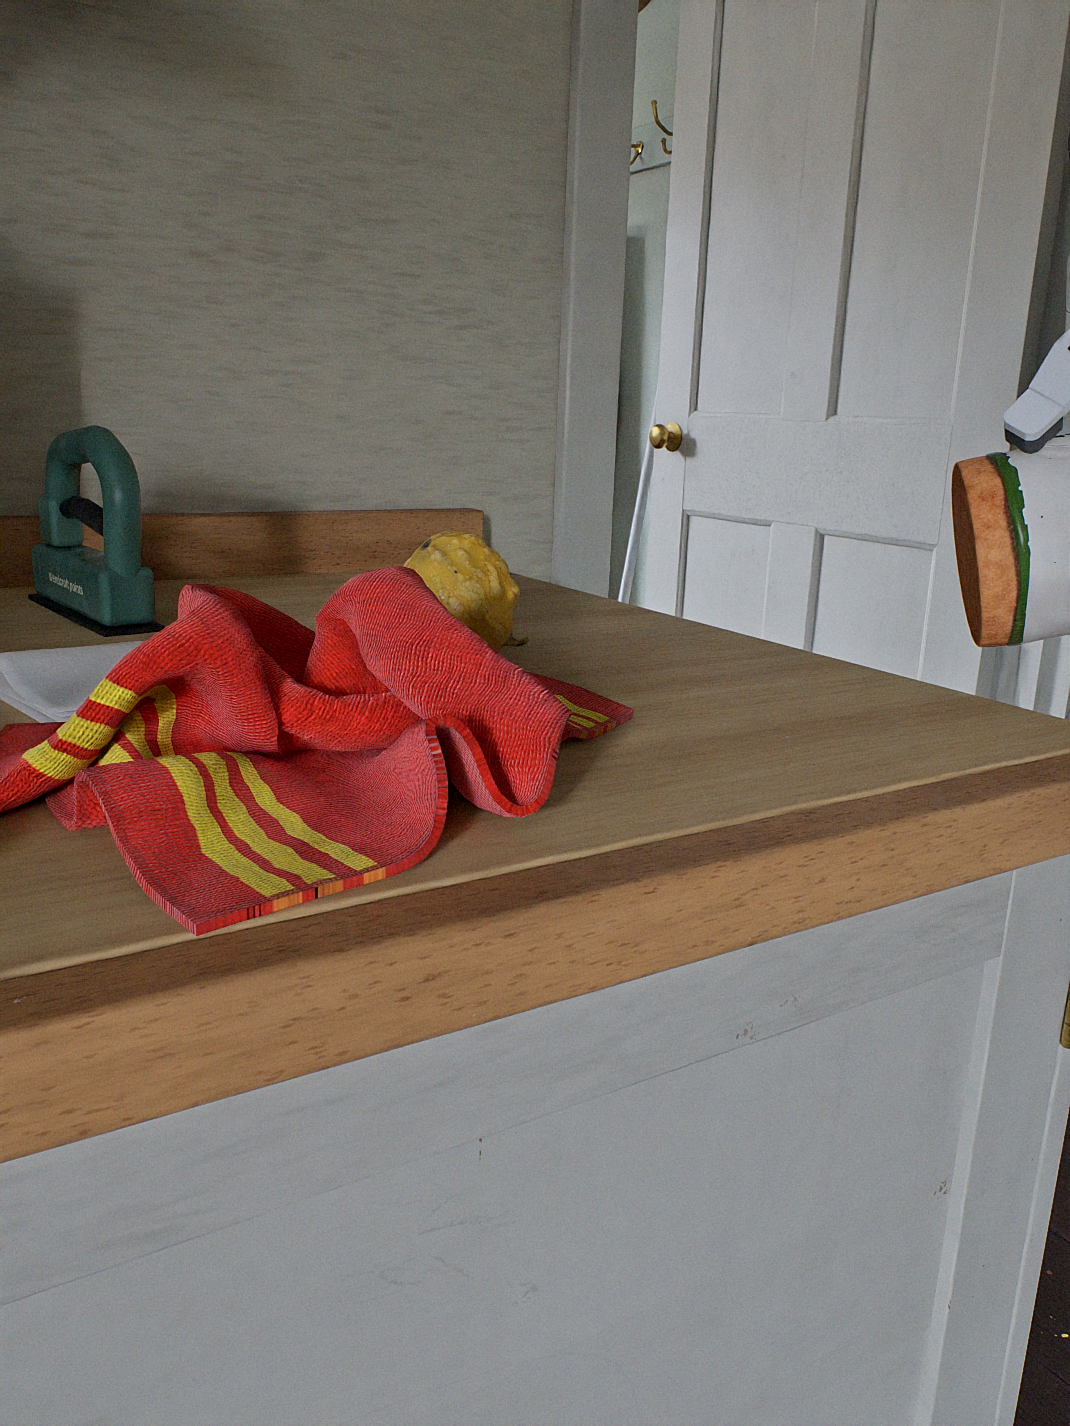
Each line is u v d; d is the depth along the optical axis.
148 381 0.881
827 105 1.861
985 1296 0.584
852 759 0.481
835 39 1.832
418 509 1.021
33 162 0.806
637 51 2.454
